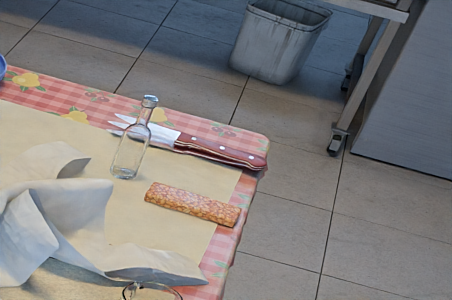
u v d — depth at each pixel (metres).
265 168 1.802
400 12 3.103
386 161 3.378
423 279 2.873
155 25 3.889
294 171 3.211
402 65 3.202
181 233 1.490
